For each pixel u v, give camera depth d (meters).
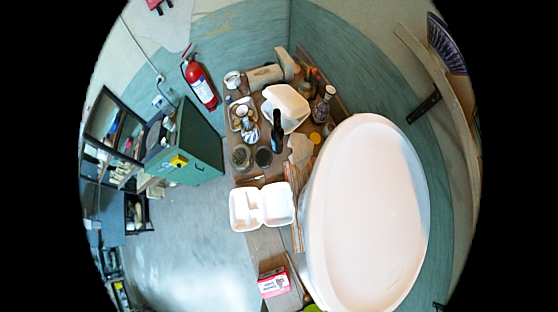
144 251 0.959
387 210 0.123
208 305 0.871
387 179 0.135
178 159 0.627
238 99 0.597
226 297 0.934
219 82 0.824
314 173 0.134
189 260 1.038
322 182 0.128
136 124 0.564
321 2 0.284
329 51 0.404
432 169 0.134
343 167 0.141
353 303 0.087
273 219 0.425
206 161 0.946
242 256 1.094
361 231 0.118
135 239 0.986
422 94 0.124
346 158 0.144
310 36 0.473
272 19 0.543
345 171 0.140
